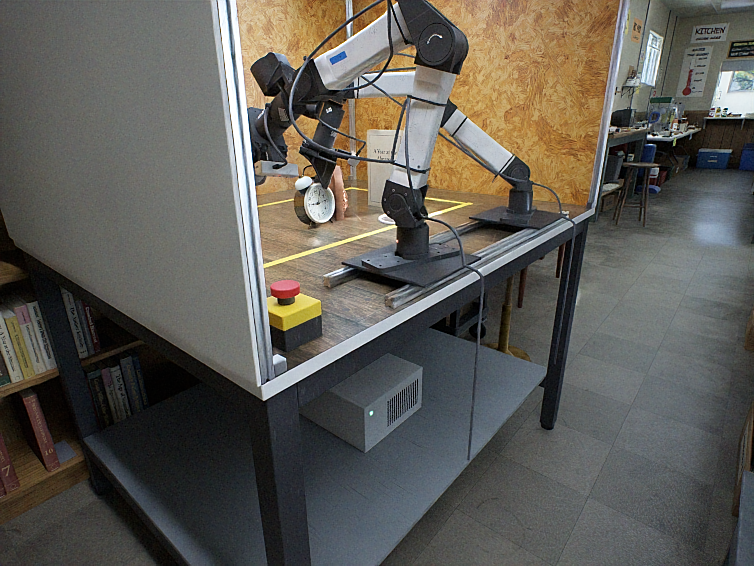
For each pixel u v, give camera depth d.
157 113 0.499
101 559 1.257
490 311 2.762
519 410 1.856
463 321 2.251
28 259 1.172
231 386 0.607
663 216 5.092
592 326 2.560
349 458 1.283
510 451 1.635
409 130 0.779
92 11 0.531
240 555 1.007
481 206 1.482
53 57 0.646
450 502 1.427
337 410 1.331
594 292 3.028
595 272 3.393
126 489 1.187
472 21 1.549
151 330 0.714
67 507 1.424
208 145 0.451
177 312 0.615
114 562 1.248
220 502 1.144
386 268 0.809
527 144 1.544
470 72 1.603
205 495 1.165
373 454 1.297
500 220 1.165
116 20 0.501
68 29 0.588
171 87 0.466
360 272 0.872
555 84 1.435
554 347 1.626
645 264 3.553
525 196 1.187
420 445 1.330
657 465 1.564
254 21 1.556
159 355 1.935
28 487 1.385
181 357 0.691
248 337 0.507
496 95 1.566
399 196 0.808
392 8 0.702
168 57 0.454
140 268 0.656
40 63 0.686
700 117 9.046
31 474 1.435
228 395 0.621
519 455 1.616
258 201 1.604
